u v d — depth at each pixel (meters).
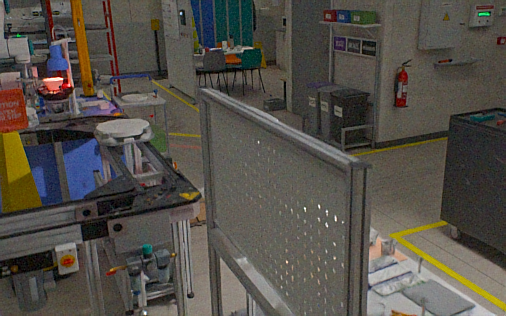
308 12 6.966
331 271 1.342
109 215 2.299
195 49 9.105
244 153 1.778
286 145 1.391
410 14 5.671
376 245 2.037
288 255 1.574
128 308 3.086
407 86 5.941
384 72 5.747
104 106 4.688
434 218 4.242
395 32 5.655
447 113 6.321
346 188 1.148
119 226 2.328
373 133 5.981
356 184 1.109
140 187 2.651
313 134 6.418
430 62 5.981
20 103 3.212
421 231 4.029
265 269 1.769
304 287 1.507
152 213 2.386
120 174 2.939
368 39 5.813
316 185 1.340
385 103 5.878
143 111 8.123
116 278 3.330
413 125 6.148
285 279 1.625
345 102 5.763
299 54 7.365
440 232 4.008
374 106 5.880
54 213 2.434
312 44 6.996
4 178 3.233
